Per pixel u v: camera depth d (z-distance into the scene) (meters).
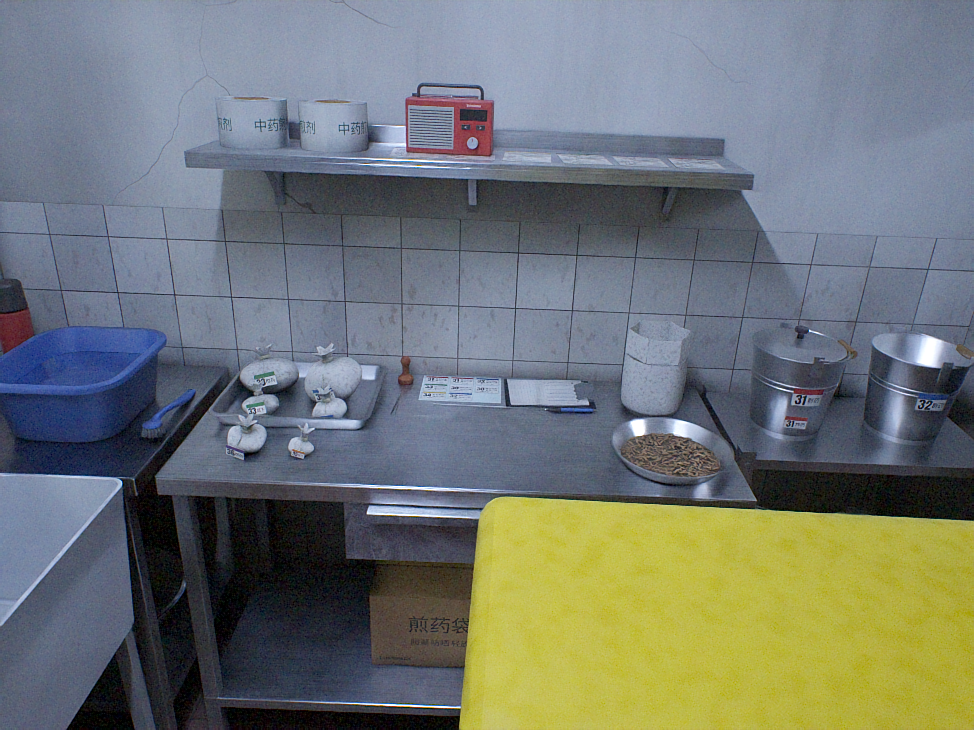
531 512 0.668
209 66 1.731
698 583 0.590
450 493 1.527
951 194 1.823
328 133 1.590
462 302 1.951
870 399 1.824
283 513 2.226
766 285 1.920
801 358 1.683
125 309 1.974
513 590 0.575
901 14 1.666
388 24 1.690
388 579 1.884
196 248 1.904
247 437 1.599
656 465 1.610
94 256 1.917
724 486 1.567
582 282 1.925
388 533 1.576
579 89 1.739
